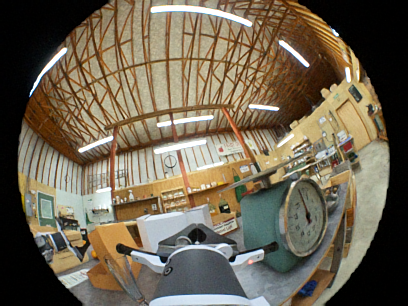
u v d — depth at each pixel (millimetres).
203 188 2590
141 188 2410
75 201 2630
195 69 3204
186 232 125
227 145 5837
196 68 3190
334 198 196
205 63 3082
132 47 1685
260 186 2589
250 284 126
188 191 2496
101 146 3914
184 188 2608
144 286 149
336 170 739
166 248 83
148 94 3355
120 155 4711
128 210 2133
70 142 2652
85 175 3809
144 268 265
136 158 4826
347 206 246
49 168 1244
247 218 294
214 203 2584
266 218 202
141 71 2580
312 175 3569
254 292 96
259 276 142
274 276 117
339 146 1216
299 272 83
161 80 3128
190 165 5170
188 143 2457
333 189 249
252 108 5563
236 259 71
